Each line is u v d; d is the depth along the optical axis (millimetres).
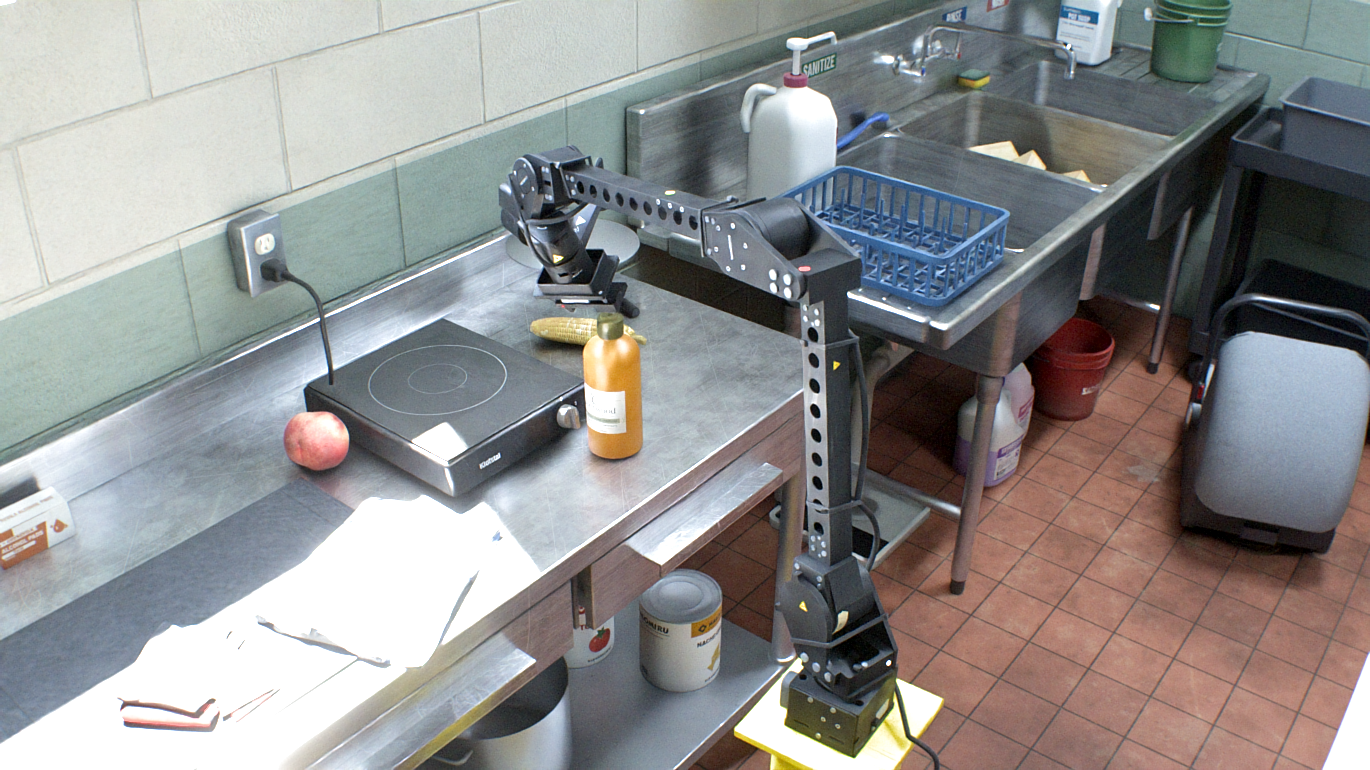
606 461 1763
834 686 1295
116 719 1294
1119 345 3995
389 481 1712
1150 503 3225
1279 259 3875
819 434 1241
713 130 2560
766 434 1893
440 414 1745
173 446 1770
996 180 2883
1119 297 3799
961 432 3276
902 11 3124
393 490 1694
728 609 2855
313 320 1916
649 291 2237
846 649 1348
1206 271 3564
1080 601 2879
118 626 1427
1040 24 3764
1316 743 2459
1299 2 3504
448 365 1866
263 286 1783
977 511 2778
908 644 2753
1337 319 3725
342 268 1952
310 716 1319
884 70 3057
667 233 2465
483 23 2014
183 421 1771
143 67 1553
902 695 1387
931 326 2130
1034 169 2829
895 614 2842
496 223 2203
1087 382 3505
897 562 3009
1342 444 2733
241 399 1846
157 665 1348
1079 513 3186
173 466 1733
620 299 1600
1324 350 2807
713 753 2467
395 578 1506
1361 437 2745
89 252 1580
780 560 2238
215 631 1416
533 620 1567
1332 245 3740
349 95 1846
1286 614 2825
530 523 1634
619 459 1768
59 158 1500
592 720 2223
